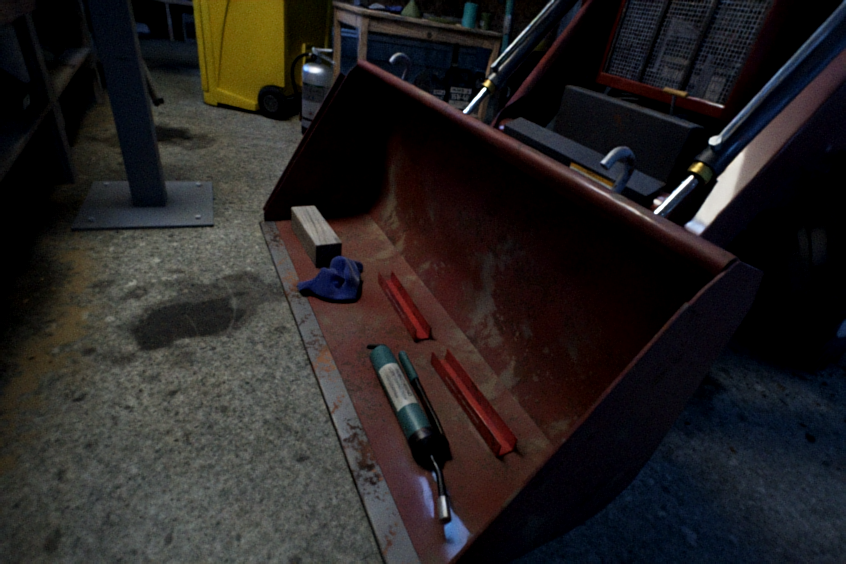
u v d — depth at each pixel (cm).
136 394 95.1
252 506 79.3
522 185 103.0
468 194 123.8
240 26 267.5
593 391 91.7
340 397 101.4
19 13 119.7
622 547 84.1
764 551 88.1
